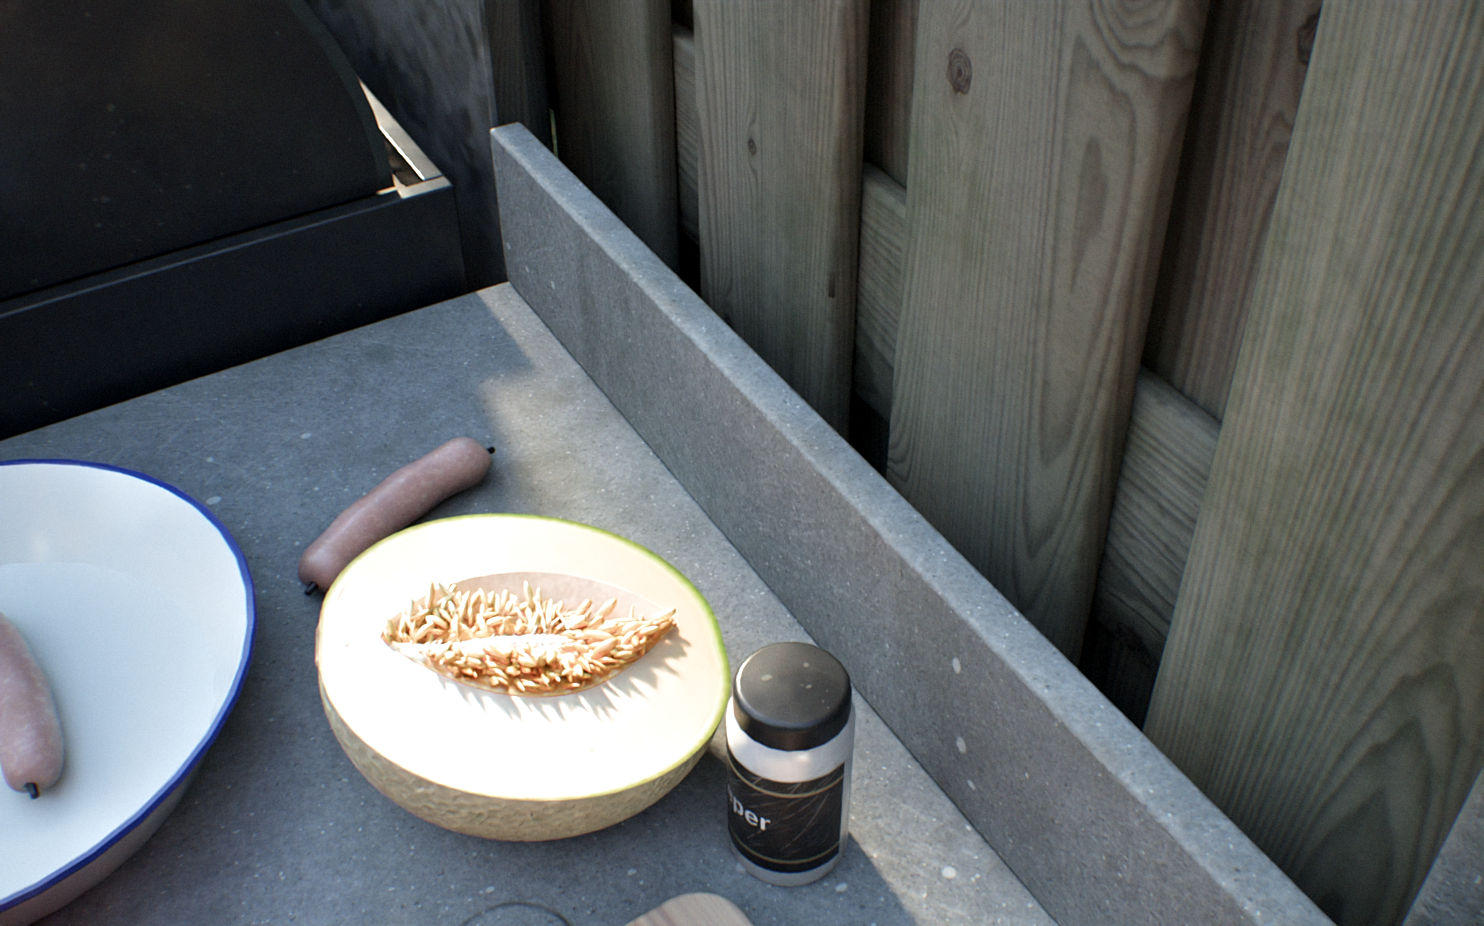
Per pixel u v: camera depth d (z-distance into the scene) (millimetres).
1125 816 475
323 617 544
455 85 855
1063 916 533
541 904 548
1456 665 430
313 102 781
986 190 559
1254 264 494
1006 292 570
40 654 638
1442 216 383
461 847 568
